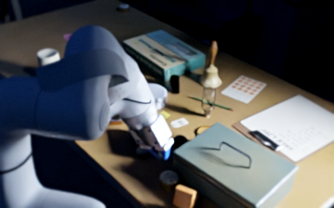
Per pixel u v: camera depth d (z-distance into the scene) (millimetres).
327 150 1177
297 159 1133
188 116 1293
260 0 3319
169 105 1340
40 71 554
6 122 560
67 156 2219
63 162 2180
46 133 562
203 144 1055
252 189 930
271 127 1252
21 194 637
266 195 917
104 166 1096
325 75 3023
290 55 2684
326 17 2589
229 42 3431
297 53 2690
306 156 1148
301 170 1106
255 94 1408
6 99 551
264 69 2955
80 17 1908
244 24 3297
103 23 1860
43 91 549
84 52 551
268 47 2857
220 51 1666
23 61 1551
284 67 2727
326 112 1326
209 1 3453
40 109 543
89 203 648
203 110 1322
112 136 1200
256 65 3073
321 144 1192
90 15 1930
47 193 663
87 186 2043
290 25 2561
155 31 1806
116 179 1058
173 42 1608
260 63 3005
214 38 3062
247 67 1564
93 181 2072
